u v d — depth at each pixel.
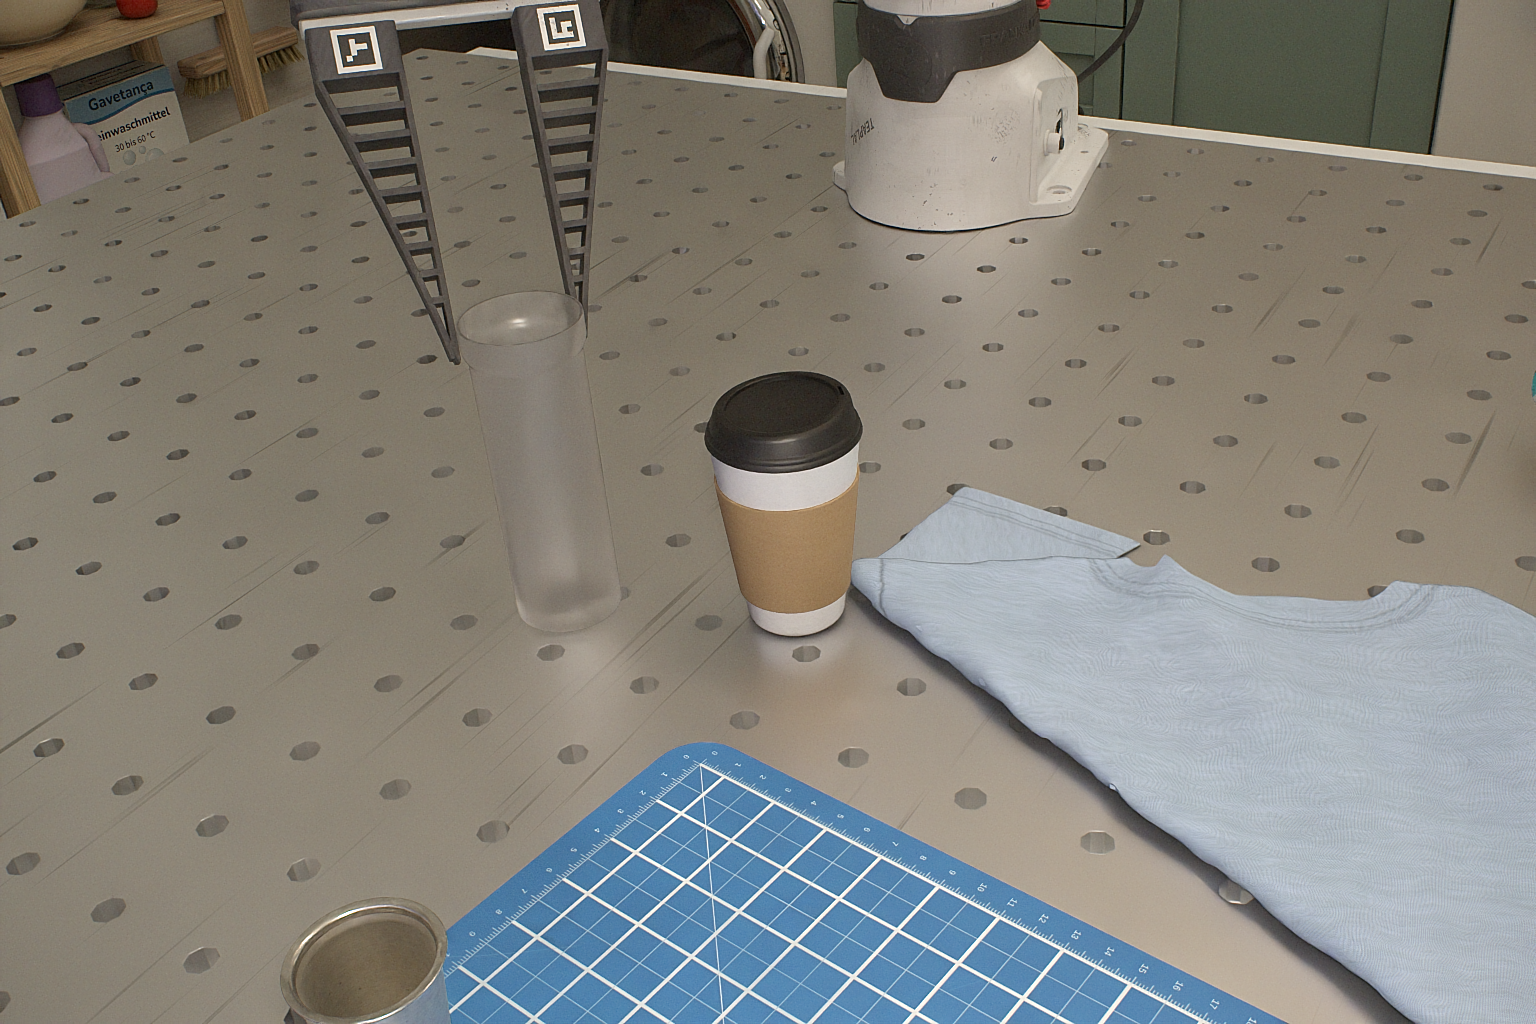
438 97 1.417
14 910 0.589
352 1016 0.504
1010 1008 0.513
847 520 0.666
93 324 1.045
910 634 0.691
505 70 1.473
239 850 0.607
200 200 1.234
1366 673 0.633
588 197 0.678
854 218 1.101
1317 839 0.552
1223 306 0.943
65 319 1.055
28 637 0.740
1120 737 0.608
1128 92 2.091
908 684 0.667
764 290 1.010
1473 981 0.489
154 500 0.841
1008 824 0.587
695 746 0.635
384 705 0.676
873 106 1.067
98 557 0.796
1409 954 0.501
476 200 1.188
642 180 1.201
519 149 1.279
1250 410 0.833
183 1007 0.543
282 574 0.770
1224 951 0.529
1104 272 0.994
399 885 0.584
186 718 0.679
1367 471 0.774
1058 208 1.074
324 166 1.280
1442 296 0.930
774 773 0.618
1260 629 0.657
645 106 1.353
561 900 0.569
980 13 1.006
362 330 1.004
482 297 1.034
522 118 1.347
